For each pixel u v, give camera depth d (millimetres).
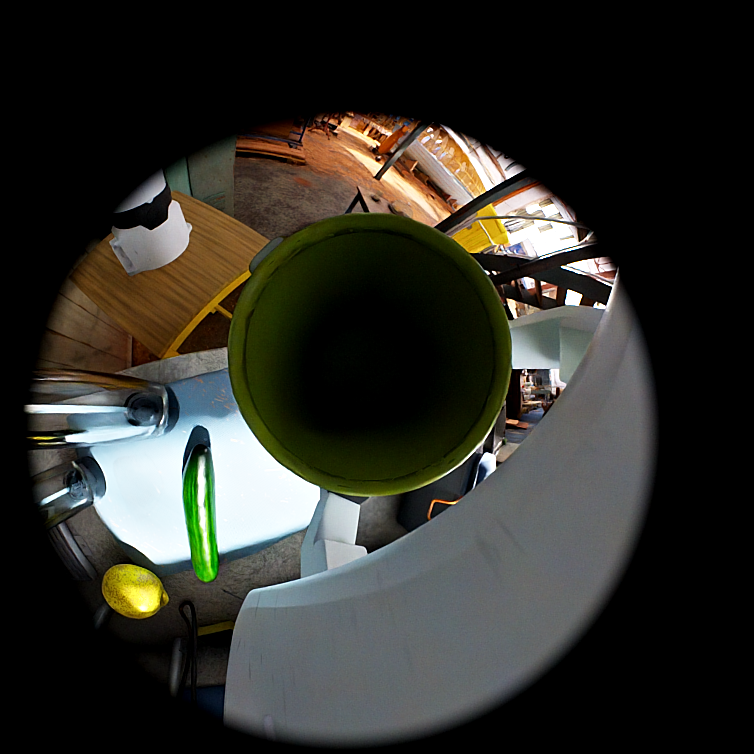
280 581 205
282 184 591
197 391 141
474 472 189
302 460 51
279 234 758
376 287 57
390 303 69
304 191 708
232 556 168
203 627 130
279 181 564
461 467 216
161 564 114
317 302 61
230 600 163
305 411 81
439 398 67
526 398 1681
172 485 132
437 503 239
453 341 52
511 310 1842
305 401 88
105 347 281
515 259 596
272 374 59
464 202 1898
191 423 141
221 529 162
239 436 169
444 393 64
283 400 65
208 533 127
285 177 565
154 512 118
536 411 1929
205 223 147
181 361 128
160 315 167
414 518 274
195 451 119
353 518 61
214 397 151
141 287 127
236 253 209
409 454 59
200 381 141
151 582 85
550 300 734
